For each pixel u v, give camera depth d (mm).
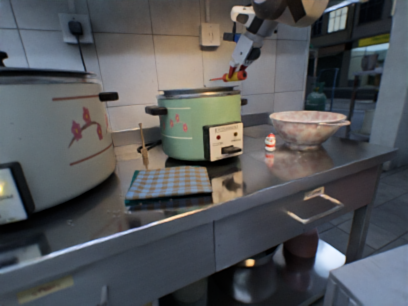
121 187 448
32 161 321
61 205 389
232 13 535
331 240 1046
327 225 1153
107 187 451
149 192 394
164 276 370
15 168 297
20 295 277
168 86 820
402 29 1521
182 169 504
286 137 642
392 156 580
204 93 478
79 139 376
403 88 1573
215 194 396
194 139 512
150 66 773
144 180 454
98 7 664
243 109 994
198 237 379
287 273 727
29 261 262
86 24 634
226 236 408
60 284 295
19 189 299
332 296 369
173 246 361
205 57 851
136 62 750
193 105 486
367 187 591
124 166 571
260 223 440
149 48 756
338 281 352
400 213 1217
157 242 345
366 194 599
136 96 780
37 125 318
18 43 608
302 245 777
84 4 648
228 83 926
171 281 380
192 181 437
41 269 268
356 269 366
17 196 298
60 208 379
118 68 732
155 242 344
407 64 1529
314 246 777
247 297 653
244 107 994
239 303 637
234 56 622
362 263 377
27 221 346
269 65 991
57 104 337
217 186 427
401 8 1507
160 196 375
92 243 288
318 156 559
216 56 870
